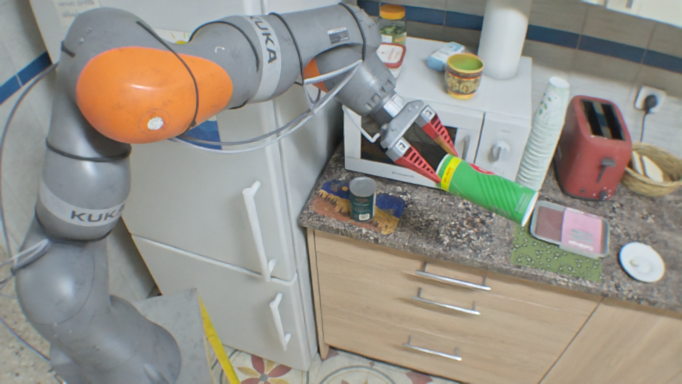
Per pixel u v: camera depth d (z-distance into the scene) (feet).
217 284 5.006
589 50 4.097
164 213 4.370
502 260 3.616
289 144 3.620
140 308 3.716
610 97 4.329
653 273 3.367
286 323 5.084
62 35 3.171
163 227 4.564
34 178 4.492
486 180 2.640
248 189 3.429
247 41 2.043
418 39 4.430
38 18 3.128
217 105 1.958
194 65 1.778
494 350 4.693
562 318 3.969
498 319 4.293
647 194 4.021
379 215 4.003
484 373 5.099
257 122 3.132
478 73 3.478
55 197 1.944
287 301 4.718
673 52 3.755
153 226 4.626
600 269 3.486
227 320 5.602
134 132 1.693
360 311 5.011
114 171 2.027
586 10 3.853
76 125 1.905
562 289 3.711
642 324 3.662
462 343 4.794
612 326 3.814
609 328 3.847
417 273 3.979
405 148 2.688
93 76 1.592
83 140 1.928
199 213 4.151
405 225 3.923
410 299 4.538
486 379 5.184
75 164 1.913
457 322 4.550
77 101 1.701
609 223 3.825
